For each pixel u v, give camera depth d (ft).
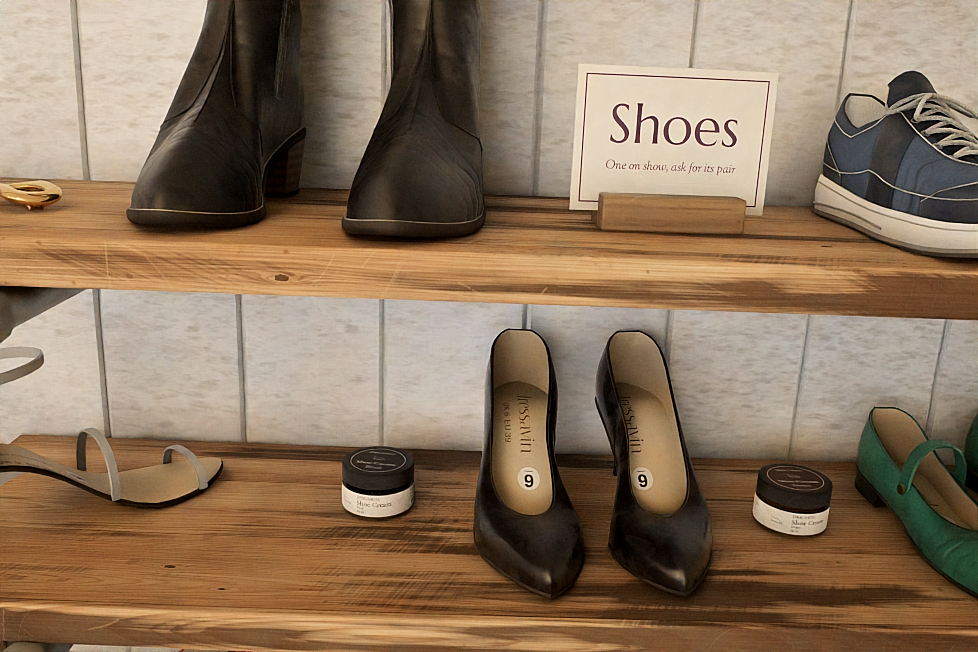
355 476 2.358
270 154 2.246
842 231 2.208
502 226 2.063
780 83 2.583
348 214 1.862
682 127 2.070
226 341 2.786
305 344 2.791
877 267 1.756
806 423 2.879
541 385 2.667
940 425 2.886
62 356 2.796
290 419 2.860
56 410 2.846
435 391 2.838
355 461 2.424
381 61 2.560
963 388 2.851
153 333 2.777
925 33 2.547
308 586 2.069
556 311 2.768
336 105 2.591
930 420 2.888
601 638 1.976
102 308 2.755
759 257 1.808
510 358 2.683
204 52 2.121
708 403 2.857
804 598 2.097
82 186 2.479
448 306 2.761
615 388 2.503
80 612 1.948
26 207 2.076
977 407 2.869
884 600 2.099
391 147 1.878
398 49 2.130
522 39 2.544
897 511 2.445
